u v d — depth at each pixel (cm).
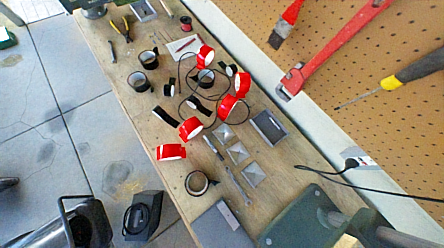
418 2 24.0
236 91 69.6
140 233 98.0
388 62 30.3
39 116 153.1
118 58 75.1
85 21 83.1
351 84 37.9
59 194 129.1
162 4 91.8
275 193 56.4
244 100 70.3
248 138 63.6
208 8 79.6
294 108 65.9
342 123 45.4
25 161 137.1
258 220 52.8
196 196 50.3
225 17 71.1
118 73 71.9
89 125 152.6
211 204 53.8
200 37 82.6
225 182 56.8
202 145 61.5
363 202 56.9
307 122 63.9
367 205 60.3
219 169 58.4
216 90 71.5
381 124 37.1
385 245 34.0
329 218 48.5
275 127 65.7
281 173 59.1
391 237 32.9
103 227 106.9
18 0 211.8
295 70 42.9
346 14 31.8
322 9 34.7
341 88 40.3
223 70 76.0
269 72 67.3
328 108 46.6
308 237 49.3
